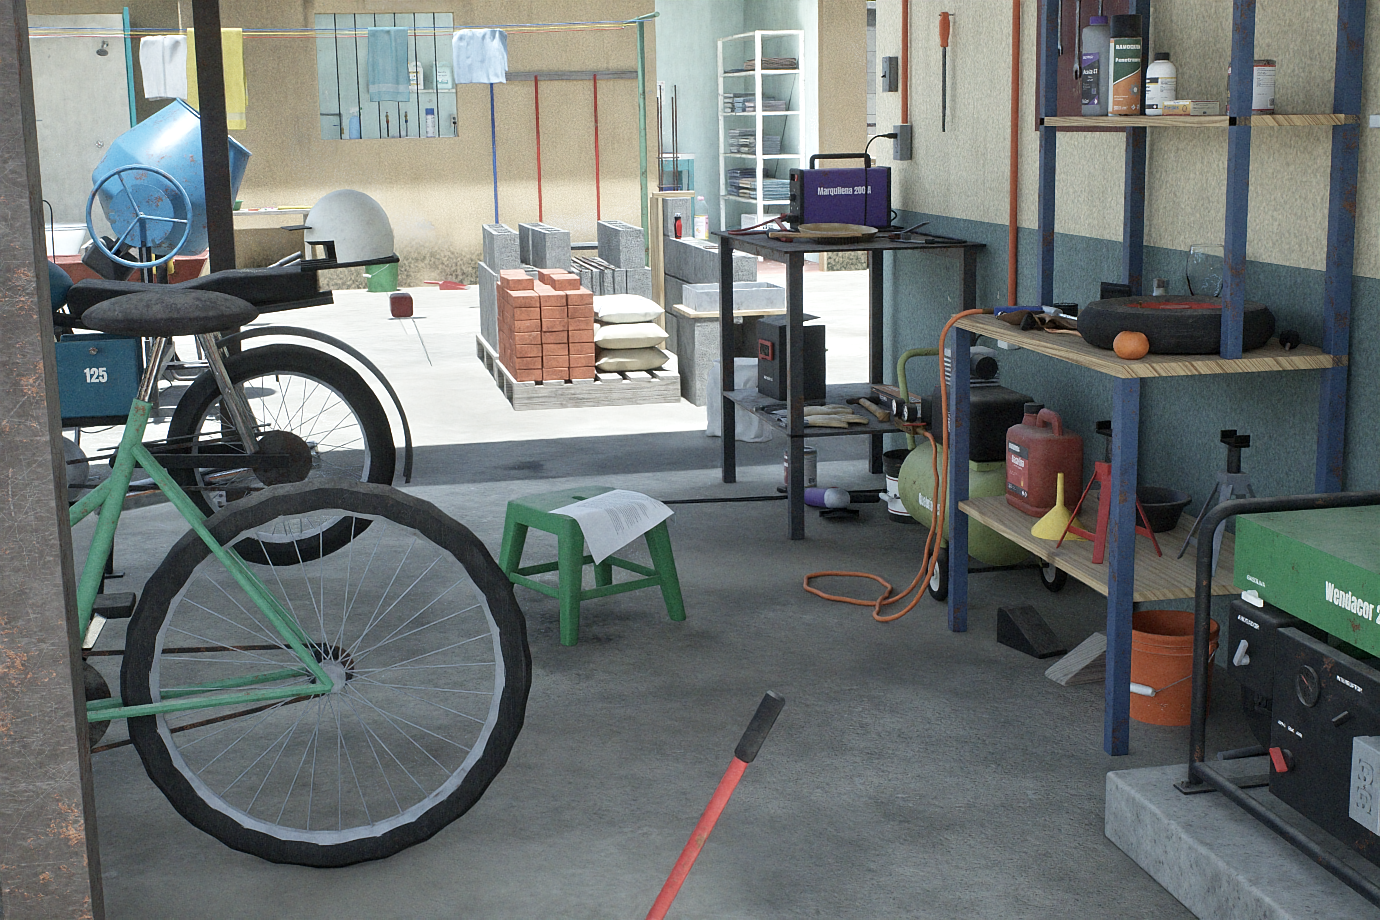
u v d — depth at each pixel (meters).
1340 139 3.271
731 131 16.057
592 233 13.513
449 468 6.355
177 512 5.718
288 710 3.765
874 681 3.883
